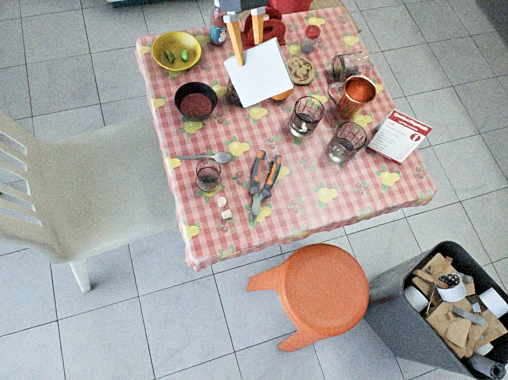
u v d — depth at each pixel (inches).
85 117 70.99
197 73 41.73
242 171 37.86
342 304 45.79
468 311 45.93
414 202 39.94
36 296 58.49
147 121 52.13
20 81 72.38
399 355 58.51
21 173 41.93
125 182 49.03
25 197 40.81
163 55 41.81
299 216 36.71
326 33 46.02
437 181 74.09
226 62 30.31
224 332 59.51
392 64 84.17
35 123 69.42
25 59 74.44
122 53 77.37
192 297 60.97
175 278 61.79
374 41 86.18
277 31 42.60
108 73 75.19
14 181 65.00
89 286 57.37
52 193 47.15
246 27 43.36
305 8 50.65
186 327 59.19
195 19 82.88
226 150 38.55
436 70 84.95
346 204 37.74
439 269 48.00
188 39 42.16
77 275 50.97
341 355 60.12
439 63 85.93
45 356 55.55
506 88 85.32
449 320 45.32
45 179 47.20
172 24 81.64
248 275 63.26
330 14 47.30
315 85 42.87
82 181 48.88
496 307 44.67
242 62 29.76
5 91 71.22
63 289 59.30
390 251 67.59
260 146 39.15
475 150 77.89
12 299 57.94
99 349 56.71
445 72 85.05
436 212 71.51
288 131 40.20
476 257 68.96
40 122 69.61
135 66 76.52
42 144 48.96
